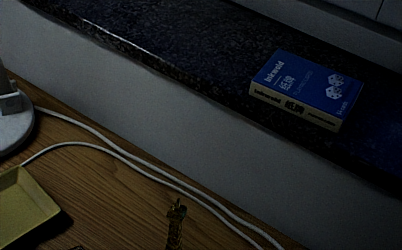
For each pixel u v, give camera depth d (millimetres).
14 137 612
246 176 579
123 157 630
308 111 453
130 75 598
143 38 527
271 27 565
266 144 531
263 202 588
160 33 536
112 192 590
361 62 534
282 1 556
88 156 625
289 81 471
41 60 692
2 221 542
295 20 560
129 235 551
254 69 508
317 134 450
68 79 680
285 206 569
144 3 575
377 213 496
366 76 518
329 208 531
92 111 690
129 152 637
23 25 669
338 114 445
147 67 572
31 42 681
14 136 612
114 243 543
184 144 613
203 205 586
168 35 535
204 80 489
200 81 491
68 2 561
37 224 527
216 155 589
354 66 528
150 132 639
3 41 721
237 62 513
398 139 455
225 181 607
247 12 583
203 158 606
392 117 476
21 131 620
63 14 556
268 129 518
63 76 682
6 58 743
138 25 543
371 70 526
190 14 568
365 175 438
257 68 509
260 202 591
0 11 682
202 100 550
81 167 612
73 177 600
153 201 587
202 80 490
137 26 541
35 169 603
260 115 470
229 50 527
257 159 552
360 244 534
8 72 722
